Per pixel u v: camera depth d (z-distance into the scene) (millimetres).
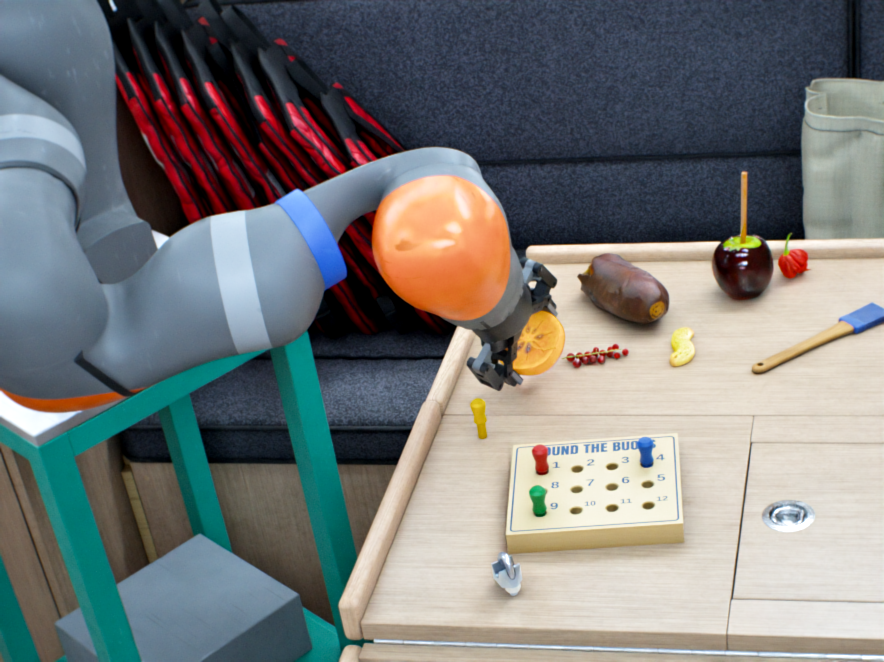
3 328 1495
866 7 2472
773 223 2673
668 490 1640
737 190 2655
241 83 2347
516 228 2766
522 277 1679
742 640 1489
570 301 2036
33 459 1826
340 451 2427
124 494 2562
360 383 2440
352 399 2414
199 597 2286
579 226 2742
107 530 2507
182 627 2235
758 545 1588
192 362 1584
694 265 2075
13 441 1851
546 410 1834
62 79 1778
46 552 2328
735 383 1833
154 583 2325
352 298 2510
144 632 2236
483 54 2616
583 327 1978
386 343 2524
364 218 2423
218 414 2447
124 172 2552
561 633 1524
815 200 2294
